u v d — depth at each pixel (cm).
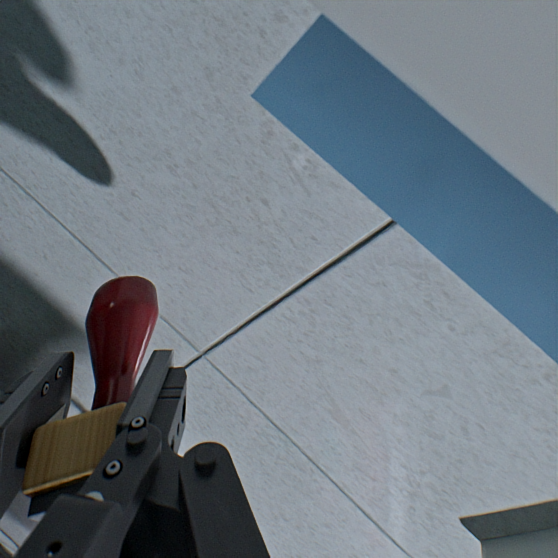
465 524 19.7
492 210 6.1
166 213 19.9
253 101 16.0
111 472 9.1
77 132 20.2
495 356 16.0
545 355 15.3
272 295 19.2
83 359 27.4
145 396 11.6
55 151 21.2
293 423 21.8
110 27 17.2
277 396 21.6
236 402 23.0
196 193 18.7
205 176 18.2
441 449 18.7
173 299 22.0
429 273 15.8
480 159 6.1
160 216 20.1
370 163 6.2
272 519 25.5
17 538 43.9
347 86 6.2
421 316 16.6
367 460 20.7
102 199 21.2
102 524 7.5
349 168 6.2
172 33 16.3
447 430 18.2
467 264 6.1
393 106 6.1
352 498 22.1
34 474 11.1
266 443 23.2
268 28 14.8
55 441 11.5
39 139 21.4
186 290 21.3
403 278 16.3
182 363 23.6
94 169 20.7
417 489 20.1
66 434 11.6
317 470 22.4
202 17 15.5
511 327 15.4
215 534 7.8
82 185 21.4
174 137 18.1
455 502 19.4
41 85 19.9
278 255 18.3
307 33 6.2
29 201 23.6
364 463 20.8
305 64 6.2
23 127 21.5
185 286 21.2
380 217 15.8
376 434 19.8
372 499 21.5
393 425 19.2
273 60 15.1
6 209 24.7
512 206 6.0
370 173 6.2
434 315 16.4
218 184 18.1
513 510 18.3
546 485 17.2
